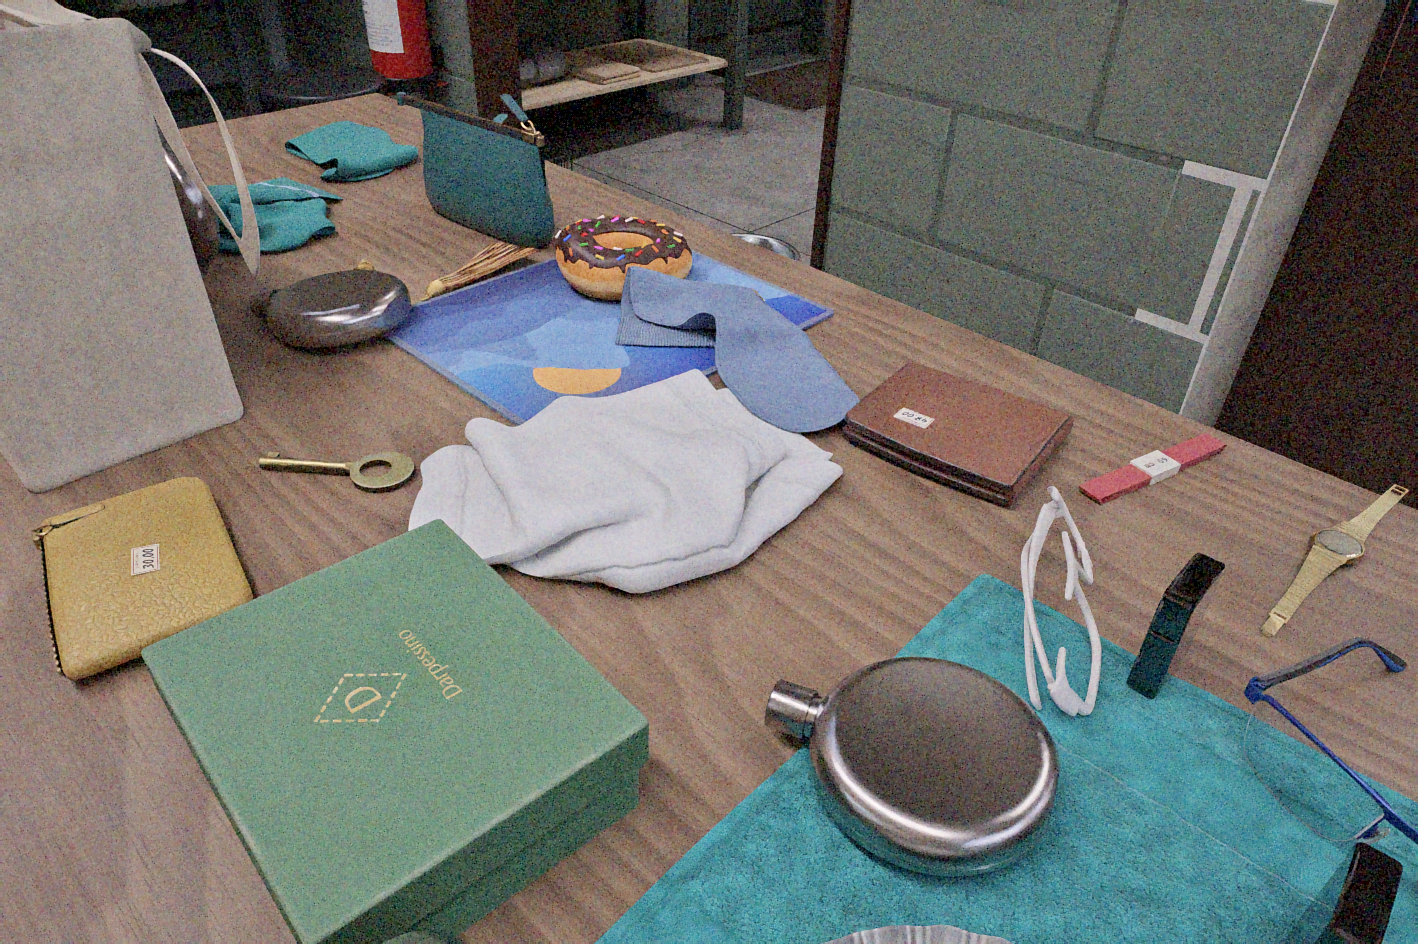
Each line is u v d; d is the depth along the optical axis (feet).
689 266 2.384
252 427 1.861
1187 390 4.702
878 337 2.257
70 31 1.461
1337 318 4.847
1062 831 1.185
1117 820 1.201
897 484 1.784
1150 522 1.717
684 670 1.394
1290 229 4.752
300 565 1.547
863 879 1.124
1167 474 1.824
